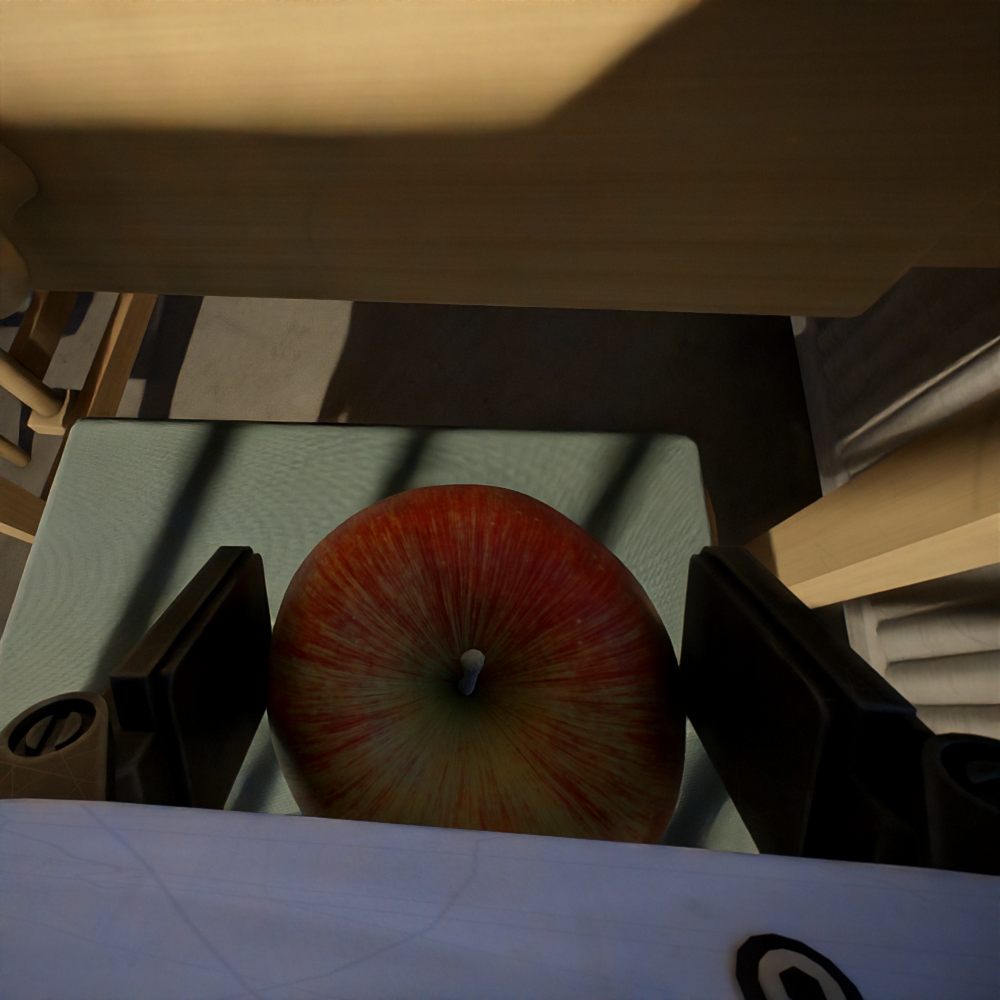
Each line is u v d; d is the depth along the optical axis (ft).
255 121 0.357
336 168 0.380
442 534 0.300
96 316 3.275
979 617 1.306
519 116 0.330
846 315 0.436
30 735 0.223
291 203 0.413
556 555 0.294
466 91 0.321
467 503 0.317
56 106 0.368
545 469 1.014
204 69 0.331
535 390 2.723
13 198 0.416
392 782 0.276
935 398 1.479
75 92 0.357
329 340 2.996
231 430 1.130
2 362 2.063
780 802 0.232
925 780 0.174
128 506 1.090
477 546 0.295
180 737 0.249
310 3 0.292
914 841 0.178
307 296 0.508
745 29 0.275
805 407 2.520
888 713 0.192
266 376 2.954
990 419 0.761
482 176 0.370
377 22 0.295
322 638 0.293
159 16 0.308
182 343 3.114
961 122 0.299
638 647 0.276
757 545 1.344
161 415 2.938
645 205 0.372
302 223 0.429
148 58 0.330
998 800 0.172
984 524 0.777
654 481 0.981
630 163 0.347
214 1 0.297
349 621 0.292
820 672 0.214
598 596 0.284
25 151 0.405
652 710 0.268
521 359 2.802
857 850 0.196
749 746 0.256
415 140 0.353
